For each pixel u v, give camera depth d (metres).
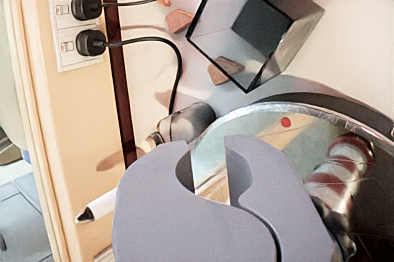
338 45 0.279
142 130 0.498
